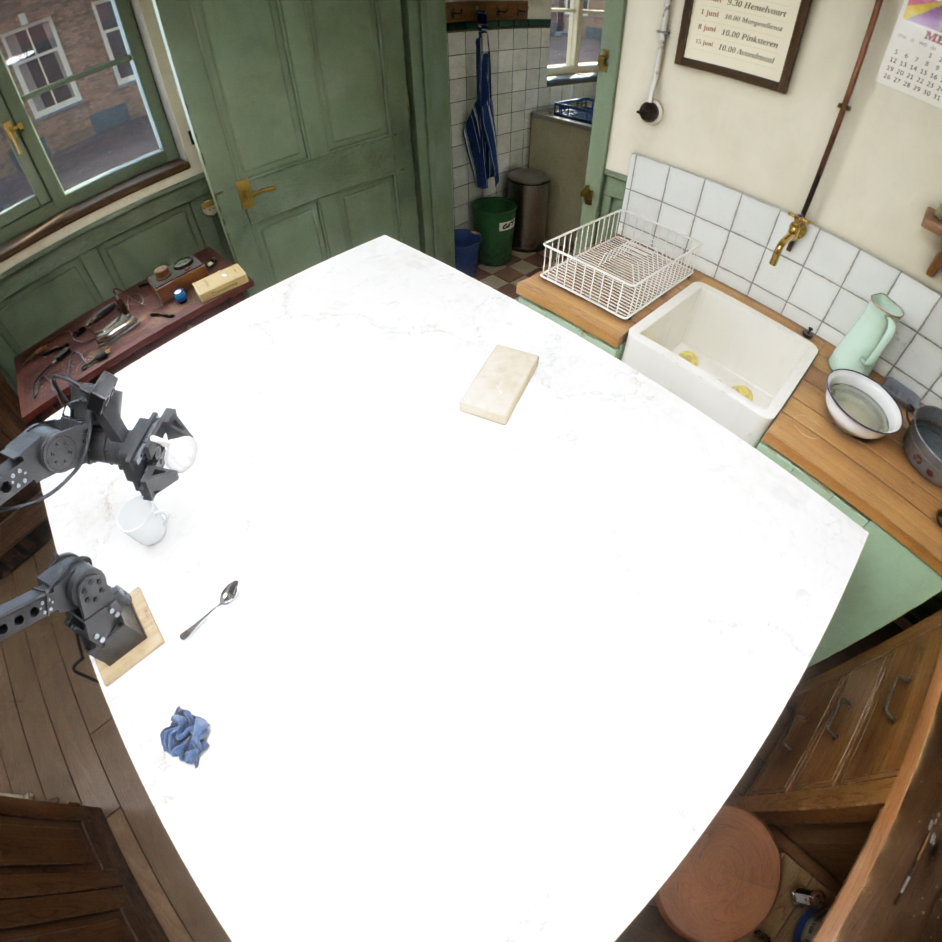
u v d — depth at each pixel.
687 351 1.430
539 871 0.538
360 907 0.512
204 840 0.554
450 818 0.585
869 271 1.035
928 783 0.556
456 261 2.839
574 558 0.820
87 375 1.415
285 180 1.754
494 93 2.431
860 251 1.025
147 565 0.825
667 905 0.760
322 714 0.673
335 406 1.055
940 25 0.561
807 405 1.085
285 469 0.953
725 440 0.971
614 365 1.117
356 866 0.545
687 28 0.977
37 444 0.509
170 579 0.808
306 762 0.630
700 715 0.650
